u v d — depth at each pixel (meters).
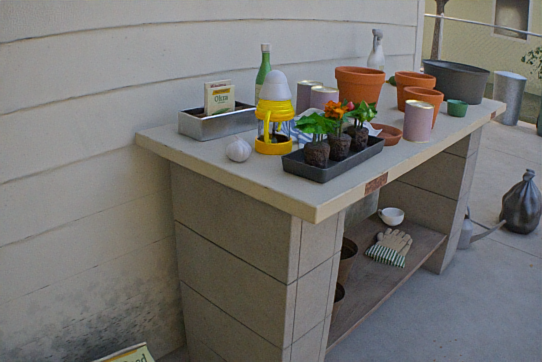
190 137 0.983
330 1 1.473
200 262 1.053
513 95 4.452
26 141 0.834
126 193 1.081
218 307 1.060
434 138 1.060
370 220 1.878
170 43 1.049
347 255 1.468
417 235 1.757
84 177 0.977
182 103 1.138
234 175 0.796
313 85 1.150
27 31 0.755
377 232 1.779
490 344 1.385
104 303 1.114
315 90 1.084
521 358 1.290
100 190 1.020
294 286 0.867
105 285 1.106
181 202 1.037
